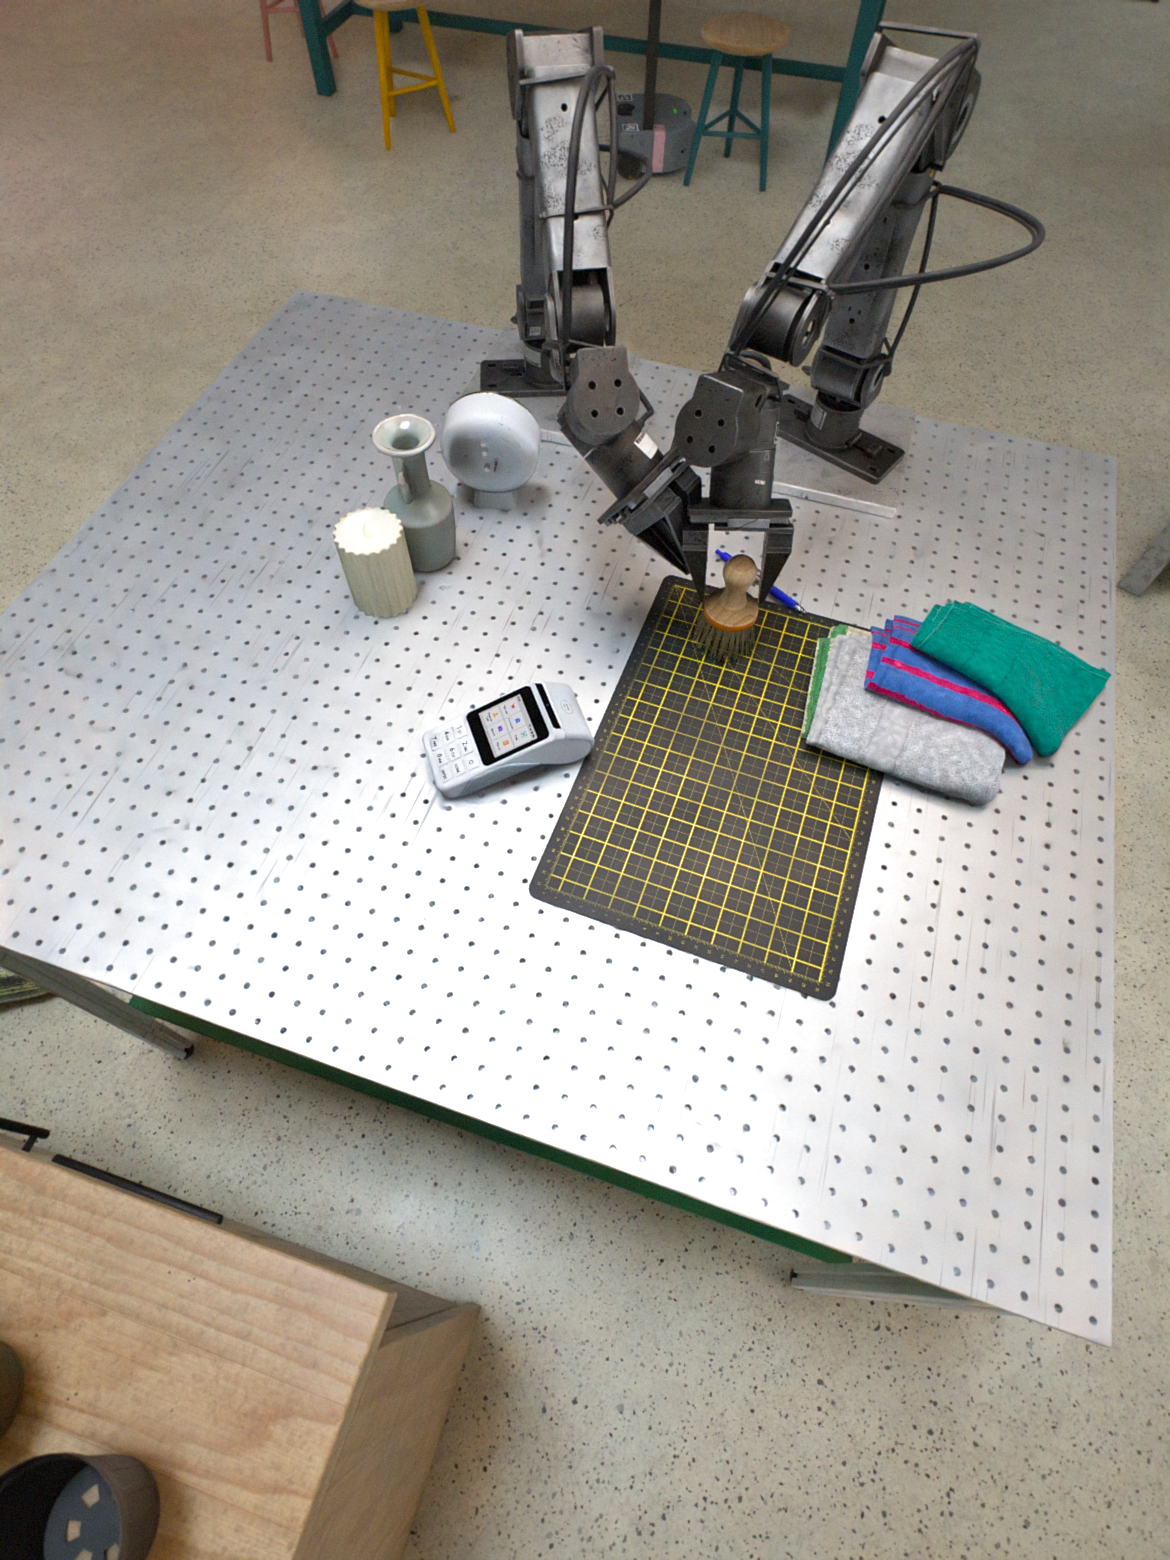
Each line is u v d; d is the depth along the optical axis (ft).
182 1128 4.923
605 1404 4.274
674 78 12.304
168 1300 2.040
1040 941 2.534
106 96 11.832
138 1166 4.818
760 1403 4.282
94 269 9.574
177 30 13.025
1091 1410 4.279
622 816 2.730
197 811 2.735
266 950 2.497
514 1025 2.391
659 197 10.527
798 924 2.545
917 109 2.265
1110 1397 4.308
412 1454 3.316
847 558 3.347
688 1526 4.034
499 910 2.569
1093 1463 4.170
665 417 3.788
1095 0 14.000
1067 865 2.664
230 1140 4.893
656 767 2.827
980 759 2.727
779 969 2.473
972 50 2.168
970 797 2.727
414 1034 2.375
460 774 2.691
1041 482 3.588
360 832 2.701
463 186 10.623
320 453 3.641
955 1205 2.166
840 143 2.341
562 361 2.459
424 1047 2.357
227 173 10.738
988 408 8.432
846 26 13.345
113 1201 2.149
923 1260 2.126
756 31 9.483
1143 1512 4.076
